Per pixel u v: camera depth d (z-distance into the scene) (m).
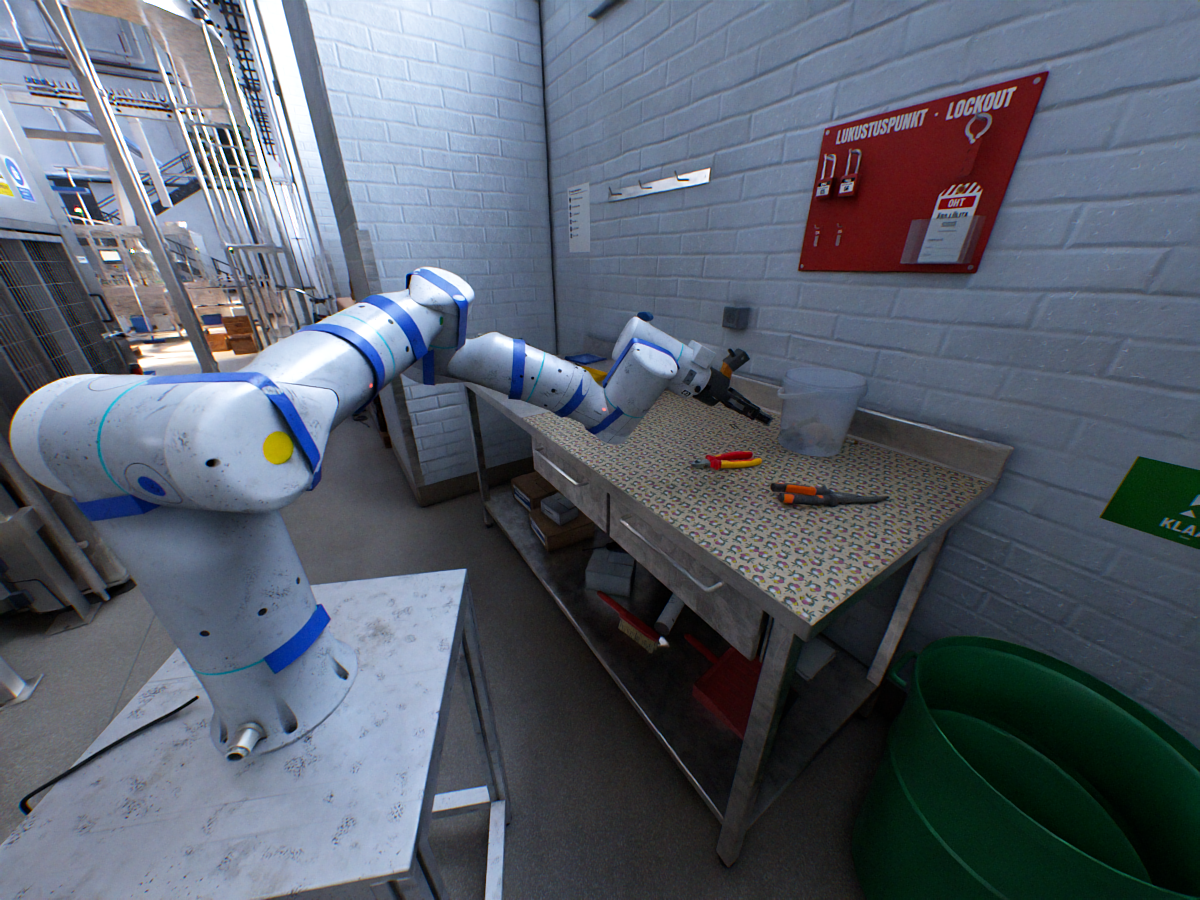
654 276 1.720
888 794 0.867
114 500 0.341
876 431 1.114
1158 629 0.798
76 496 0.346
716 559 0.706
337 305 3.674
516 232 2.214
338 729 0.494
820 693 1.221
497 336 0.735
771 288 1.297
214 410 0.314
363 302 0.543
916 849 0.791
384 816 0.416
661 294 1.711
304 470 0.391
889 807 0.861
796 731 1.124
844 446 1.101
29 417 0.332
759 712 0.753
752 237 1.308
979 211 0.859
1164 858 0.684
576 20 1.737
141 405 0.321
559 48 1.874
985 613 1.030
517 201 2.161
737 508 0.836
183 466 0.310
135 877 0.377
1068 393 0.822
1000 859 0.653
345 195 1.851
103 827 0.411
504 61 1.912
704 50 1.290
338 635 0.619
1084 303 0.777
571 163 2.010
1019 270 0.837
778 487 0.862
